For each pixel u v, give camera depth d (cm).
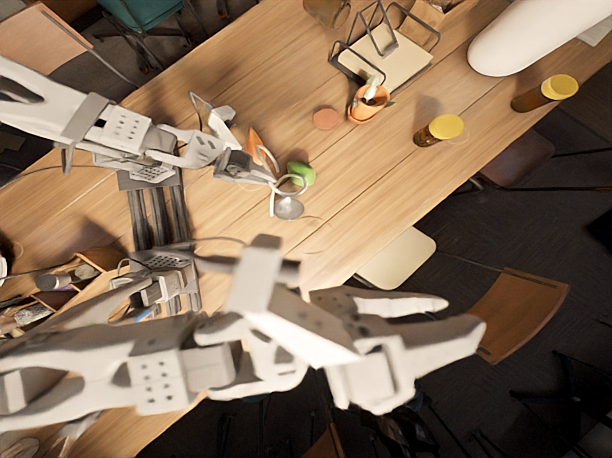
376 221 37.4
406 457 51.0
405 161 38.2
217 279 36.3
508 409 122.6
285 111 38.6
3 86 14.4
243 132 38.2
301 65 39.3
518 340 38.5
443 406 122.3
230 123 22.8
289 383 9.0
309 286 36.4
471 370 123.9
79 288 30.6
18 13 41.4
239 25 39.7
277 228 37.0
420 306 11.6
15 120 13.3
